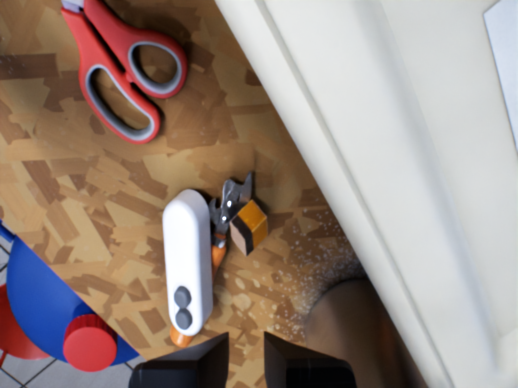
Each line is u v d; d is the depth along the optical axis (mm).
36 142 380
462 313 208
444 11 153
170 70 375
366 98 150
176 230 406
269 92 151
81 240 430
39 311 843
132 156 402
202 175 424
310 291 514
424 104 168
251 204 431
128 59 353
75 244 431
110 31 341
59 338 876
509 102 174
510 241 210
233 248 467
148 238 443
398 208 173
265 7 132
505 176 191
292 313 524
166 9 353
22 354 1200
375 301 490
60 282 816
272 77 143
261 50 138
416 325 205
